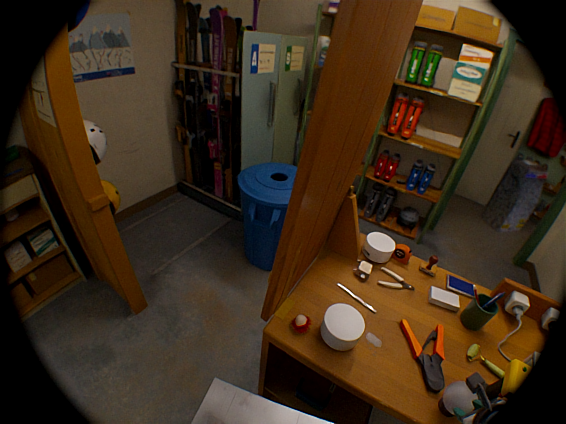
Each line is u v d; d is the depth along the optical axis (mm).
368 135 658
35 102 967
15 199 1149
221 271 1990
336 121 377
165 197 2694
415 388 570
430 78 1861
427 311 762
